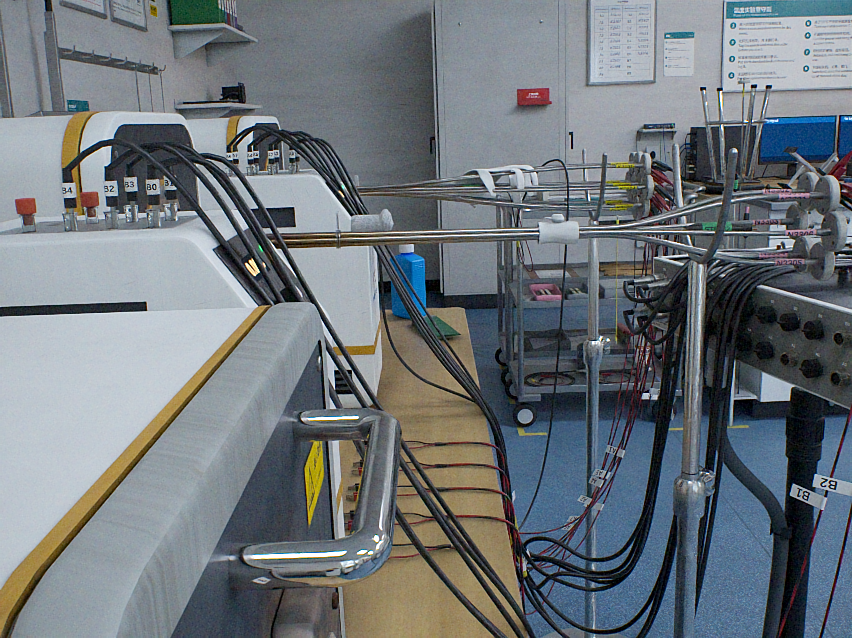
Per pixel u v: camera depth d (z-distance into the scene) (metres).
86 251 0.580
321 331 0.455
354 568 0.247
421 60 5.911
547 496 2.800
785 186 3.556
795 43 5.859
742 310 1.081
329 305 1.273
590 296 1.694
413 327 1.865
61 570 0.174
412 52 5.899
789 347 1.029
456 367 1.305
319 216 1.243
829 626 2.029
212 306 0.588
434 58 5.268
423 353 1.653
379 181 6.098
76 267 0.582
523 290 3.635
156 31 4.201
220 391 0.289
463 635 0.741
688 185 3.915
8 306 0.595
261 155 1.576
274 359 0.331
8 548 0.187
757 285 1.081
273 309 0.416
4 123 0.837
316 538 0.420
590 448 1.762
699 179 5.845
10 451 0.246
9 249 0.579
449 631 0.747
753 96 3.678
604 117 5.992
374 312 1.332
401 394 1.408
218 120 1.507
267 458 0.308
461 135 5.370
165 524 0.194
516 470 3.017
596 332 1.709
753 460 3.020
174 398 0.287
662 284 1.244
